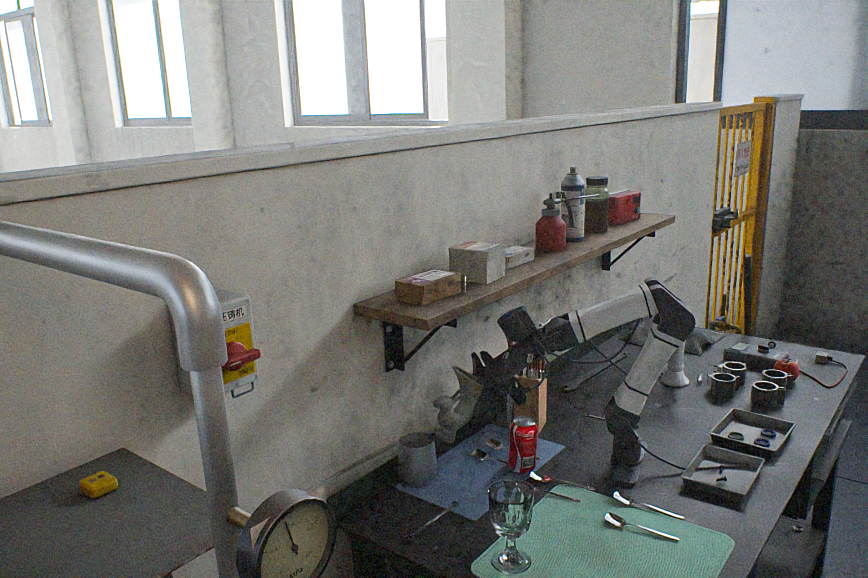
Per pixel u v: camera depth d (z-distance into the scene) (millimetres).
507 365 1560
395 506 1508
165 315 1153
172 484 1007
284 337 1359
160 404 1168
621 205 2194
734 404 1919
